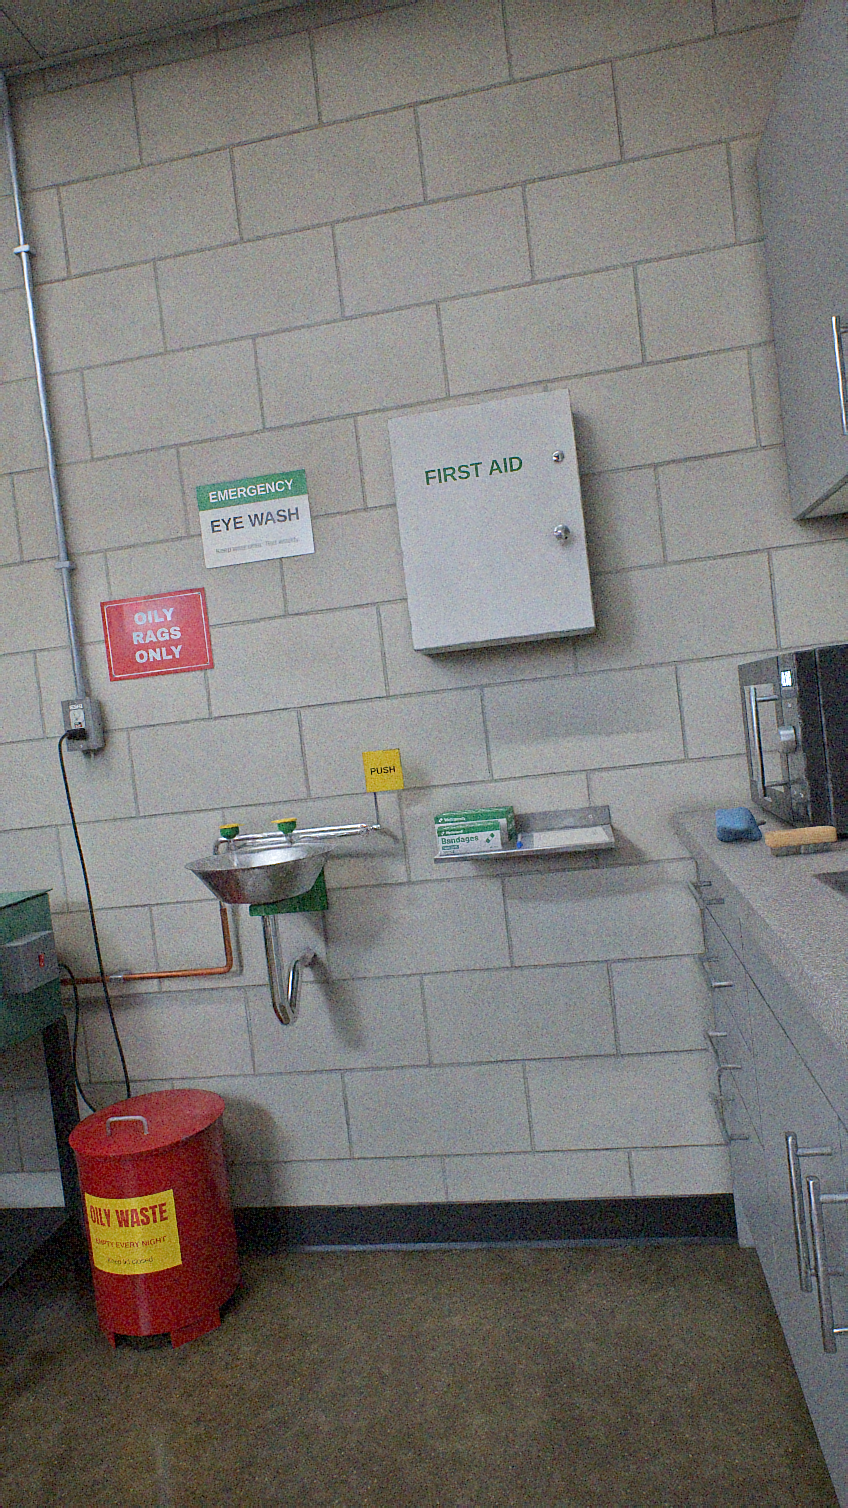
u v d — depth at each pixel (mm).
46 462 2120
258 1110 2122
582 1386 1597
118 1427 1627
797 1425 1460
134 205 2055
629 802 1953
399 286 1972
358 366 1995
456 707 2001
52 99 2072
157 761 2116
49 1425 1651
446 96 1936
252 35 1993
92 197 2069
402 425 1835
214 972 2076
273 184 2003
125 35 2010
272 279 2014
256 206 2012
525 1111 2024
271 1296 1958
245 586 2061
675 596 1916
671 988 1960
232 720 2082
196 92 2019
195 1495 1459
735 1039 1642
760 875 1210
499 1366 1669
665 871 1949
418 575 1846
